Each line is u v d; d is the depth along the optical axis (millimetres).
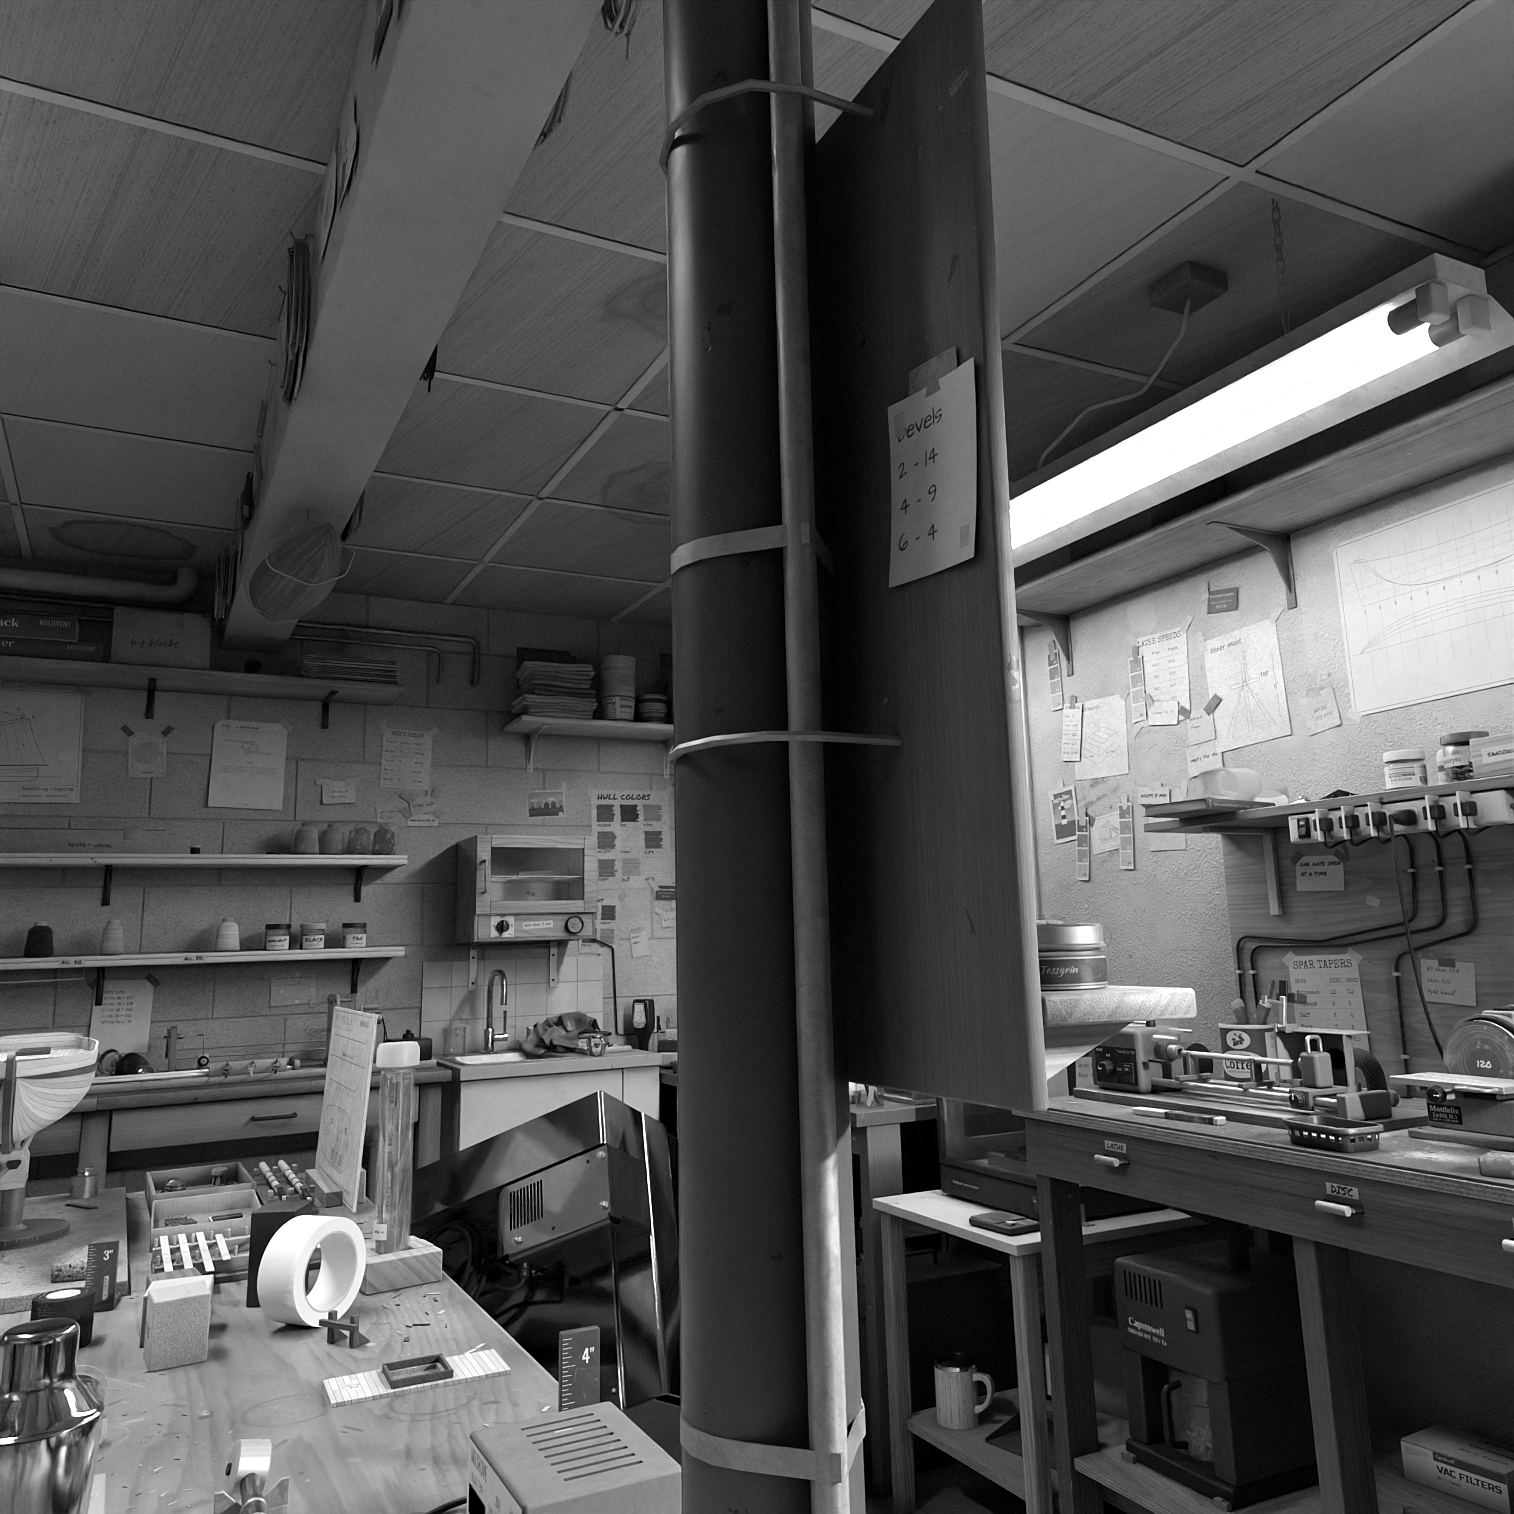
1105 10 1641
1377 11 1663
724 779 636
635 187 1977
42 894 3585
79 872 3635
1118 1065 2284
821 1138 588
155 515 3372
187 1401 1106
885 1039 636
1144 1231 2434
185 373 2568
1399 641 2369
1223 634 2751
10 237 2086
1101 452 2197
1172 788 2858
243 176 1935
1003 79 1778
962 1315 2900
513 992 4151
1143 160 1951
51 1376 734
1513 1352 2117
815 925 606
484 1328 1282
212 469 3066
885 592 661
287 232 2082
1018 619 3230
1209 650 2782
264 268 2187
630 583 4092
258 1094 3234
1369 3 1648
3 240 2094
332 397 2177
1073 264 2239
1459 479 2286
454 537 3598
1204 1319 2040
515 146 1518
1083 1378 2218
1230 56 1733
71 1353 747
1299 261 2259
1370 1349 2348
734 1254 595
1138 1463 2153
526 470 3112
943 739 605
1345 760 2459
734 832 630
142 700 3788
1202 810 2347
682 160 711
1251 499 2391
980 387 595
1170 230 2140
